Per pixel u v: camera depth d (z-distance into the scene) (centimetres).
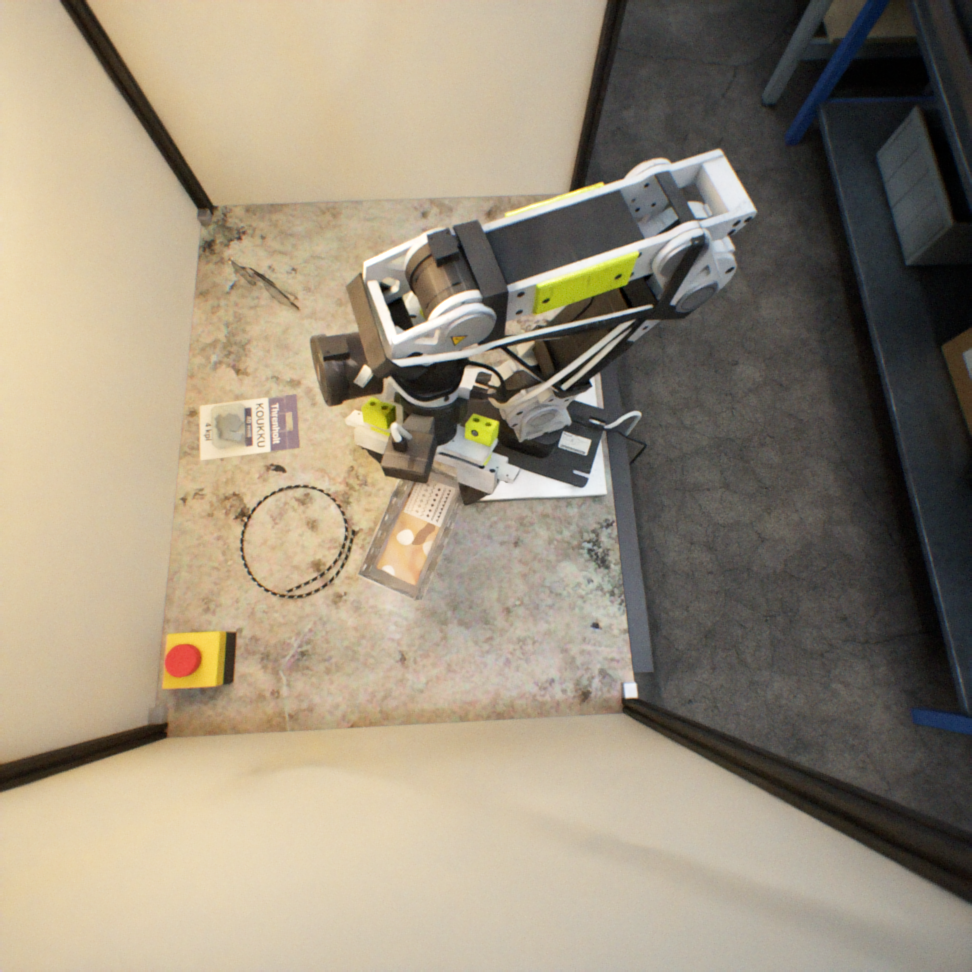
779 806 33.8
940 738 142.3
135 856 31.0
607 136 189.9
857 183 166.4
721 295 174.6
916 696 144.9
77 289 62.4
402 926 22.0
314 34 68.0
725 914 21.6
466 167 88.5
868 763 140.7
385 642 76.0
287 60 70.9
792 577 152.4
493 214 93.8
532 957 19.4
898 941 19.3
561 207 42.7
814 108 176.2
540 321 88.7
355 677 74.8
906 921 20.5
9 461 52.2
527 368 51.3
